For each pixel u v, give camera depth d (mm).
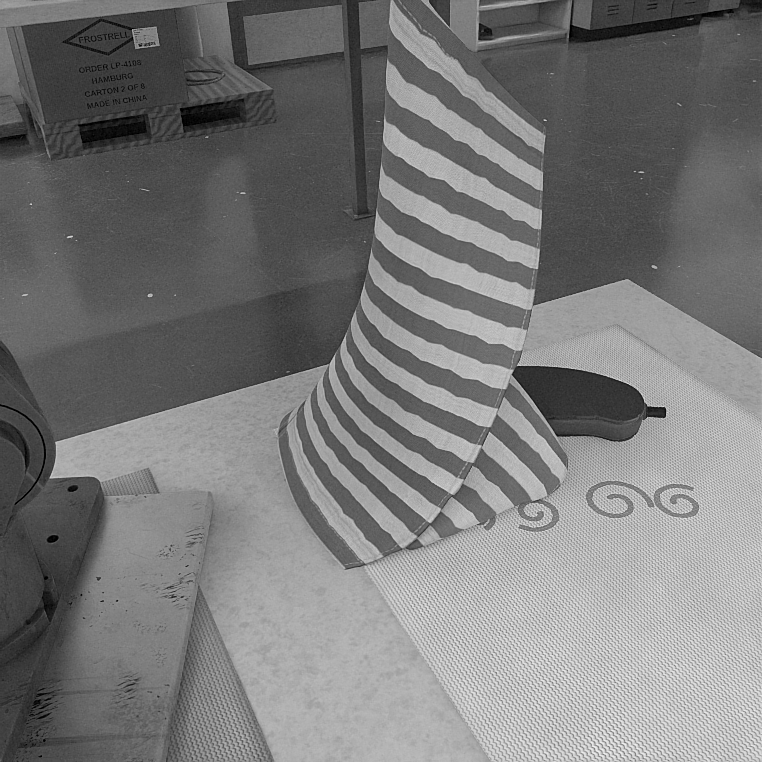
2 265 2712
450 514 456
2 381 320
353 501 471
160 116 3667
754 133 3568
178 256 2728
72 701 372
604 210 2933
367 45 4977
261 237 2832
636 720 368
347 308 2403
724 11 5693
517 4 4917
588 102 4021
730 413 552
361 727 370
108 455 536
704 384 580
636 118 3791
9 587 371
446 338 408
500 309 410
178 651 393
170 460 530
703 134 3578
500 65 4663
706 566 441
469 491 459
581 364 606
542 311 673
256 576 446
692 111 3852
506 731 366
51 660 390
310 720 374
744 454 516
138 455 535
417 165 382
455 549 457
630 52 4819
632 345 625
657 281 2481
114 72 3495
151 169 3427
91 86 3482
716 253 2624
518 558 450
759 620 411
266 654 404
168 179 3324
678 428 540
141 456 534
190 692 387
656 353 615
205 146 3650
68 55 3390
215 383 2102
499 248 405
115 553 447
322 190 3174
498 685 385
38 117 3563
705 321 2280
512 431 466
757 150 3392
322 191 3165
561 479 484
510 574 441
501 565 446
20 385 344
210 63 4271
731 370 595
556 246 2702
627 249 2668
